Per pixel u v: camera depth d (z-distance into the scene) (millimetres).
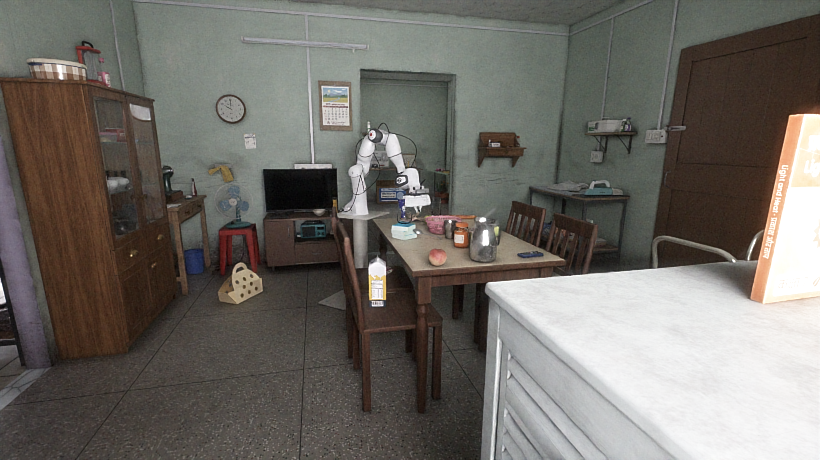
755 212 2656
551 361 423
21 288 2121
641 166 3611
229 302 3150
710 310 476
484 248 1746
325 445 1670
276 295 3316
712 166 2920
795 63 2399
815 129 454
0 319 2351
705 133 2970
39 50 2266
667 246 3338
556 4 3846
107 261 2254
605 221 4096
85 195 2158
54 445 1662
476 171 4615
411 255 1873
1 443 1671
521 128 4630
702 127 2991
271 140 4015
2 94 1978
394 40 4084
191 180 3921
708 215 2976
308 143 4105
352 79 4070
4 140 1977
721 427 278
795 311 474
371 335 2632
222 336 2607
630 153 3731
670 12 3251
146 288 2651
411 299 2129
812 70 2312
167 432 1740
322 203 4049
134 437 1709
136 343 2510
